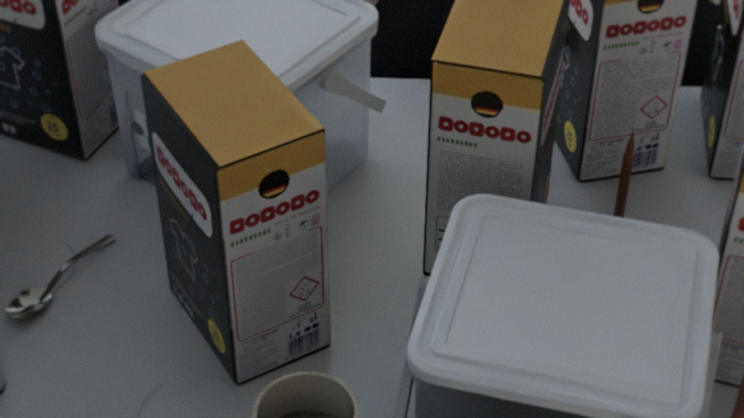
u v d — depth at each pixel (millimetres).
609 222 1059
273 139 1022
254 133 1027
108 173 1377
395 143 1414
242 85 1073
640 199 1349
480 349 959
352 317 1227
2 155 1398
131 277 1264
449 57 1102
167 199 1138
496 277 1013
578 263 1024
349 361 1187
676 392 928
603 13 1226
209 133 1027
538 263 1024
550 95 1147
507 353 956
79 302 1240
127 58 1235
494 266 1022
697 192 1357
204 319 1172
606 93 1291
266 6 1286
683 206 1341
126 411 1144
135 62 1230
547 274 1015
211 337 1174
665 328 974
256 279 1092
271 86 1072
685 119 1446
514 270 1019
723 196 1353
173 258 1193
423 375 946
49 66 1314
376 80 1497
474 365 950
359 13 1281
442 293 1003
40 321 1222
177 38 1246
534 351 957
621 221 1058
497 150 1144
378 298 1245
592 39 1256
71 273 1268
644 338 967
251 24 1264
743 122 1317
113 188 1359
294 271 1111
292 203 1062
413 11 1531
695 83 1550
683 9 1246
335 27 1258
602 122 1315
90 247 1279
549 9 1155
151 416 1140
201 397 1156
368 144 1413
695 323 981
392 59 1559
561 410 929
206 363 1185
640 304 992
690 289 1002
